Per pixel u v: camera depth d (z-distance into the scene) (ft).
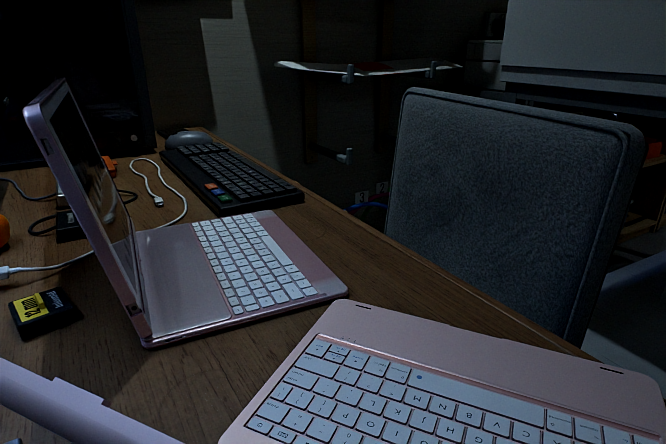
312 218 2.025
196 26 3.888
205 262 1.567
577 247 1.556
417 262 1.627
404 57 5.131
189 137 3.252
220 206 2.025
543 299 1.693
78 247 1.750
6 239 1.715
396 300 1.392
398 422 0.925
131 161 2.920
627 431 0.903
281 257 1.601
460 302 1.381
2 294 1.430
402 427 0.908
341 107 4.923
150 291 1.389
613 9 2.502
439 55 5.385
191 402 1.004
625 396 0.984
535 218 1.698
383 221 5.839
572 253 1.572
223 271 1.514
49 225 1.957
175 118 4.058
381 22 4.791
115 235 1.225
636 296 4.466
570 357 1.104
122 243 1.296
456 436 0.887
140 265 1.479
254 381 1.065
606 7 2.532
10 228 1.927
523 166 1.722
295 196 2.189
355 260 1.643
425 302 1.381
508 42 3.144
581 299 1.583
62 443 0.904
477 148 1.964
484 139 1.915
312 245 1.762
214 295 1.366
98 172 1.405
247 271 1.505
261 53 4.262
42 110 0.924
